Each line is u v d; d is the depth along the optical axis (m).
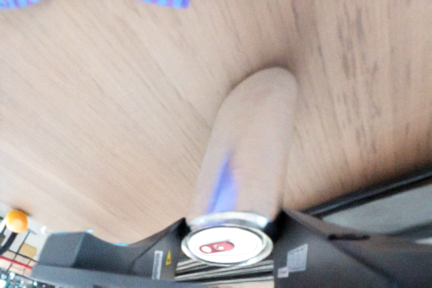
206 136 0.164
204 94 0.137
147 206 0.292
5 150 0.280
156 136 0.180
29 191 0.382
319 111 0.125
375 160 0.139
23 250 4.243
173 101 0.148
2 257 0.764
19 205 0.475
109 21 0.119
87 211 0.378
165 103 0.151
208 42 0.113
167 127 0.168
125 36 0.122
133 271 0.067
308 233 0.063
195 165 0.195
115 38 0.125
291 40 0.102
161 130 0.173
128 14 0.113
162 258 0.095
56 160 0.262
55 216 0.462
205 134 0.163
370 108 0.116
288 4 0.092
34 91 0.179
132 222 0.357
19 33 0.140
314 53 0.104
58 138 0.223
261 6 0.095
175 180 0.223
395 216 0.144
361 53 0.098
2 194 0.445
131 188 0.264
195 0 0.100
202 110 0.147
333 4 0.089
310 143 0.143
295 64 0.109
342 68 0.105
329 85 0.113
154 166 0.214
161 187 0.242
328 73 0.108
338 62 0.104
